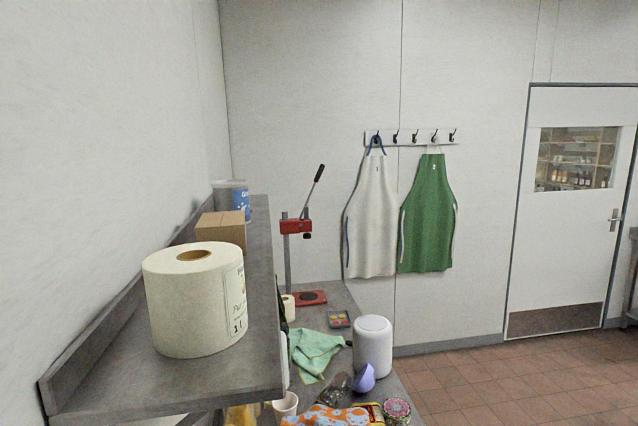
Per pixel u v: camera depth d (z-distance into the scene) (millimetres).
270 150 2232
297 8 2075
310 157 2288
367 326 1223
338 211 2406
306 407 1110
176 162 832
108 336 414
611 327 3099
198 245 457
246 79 2113
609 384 2409
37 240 315
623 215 2848
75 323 367
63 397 320
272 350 399
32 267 306
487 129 2467
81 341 357
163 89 759
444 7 2226
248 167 2232
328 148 2296
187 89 1010
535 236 2748
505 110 2459
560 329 3009
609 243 2895
